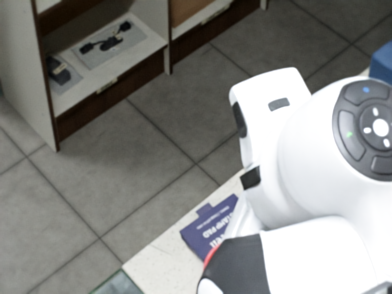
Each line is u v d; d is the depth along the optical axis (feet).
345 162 1.645
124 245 7.511
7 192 7.912
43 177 8.040
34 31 7.118
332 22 9.616
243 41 9.381
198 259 3.784
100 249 7.480
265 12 9.728
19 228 7.629
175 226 3.908
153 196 7.890
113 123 8.524
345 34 9.474
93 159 8.197
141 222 7.685
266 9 9.755
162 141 8.360
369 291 1.631
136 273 3.732
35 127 8.395
